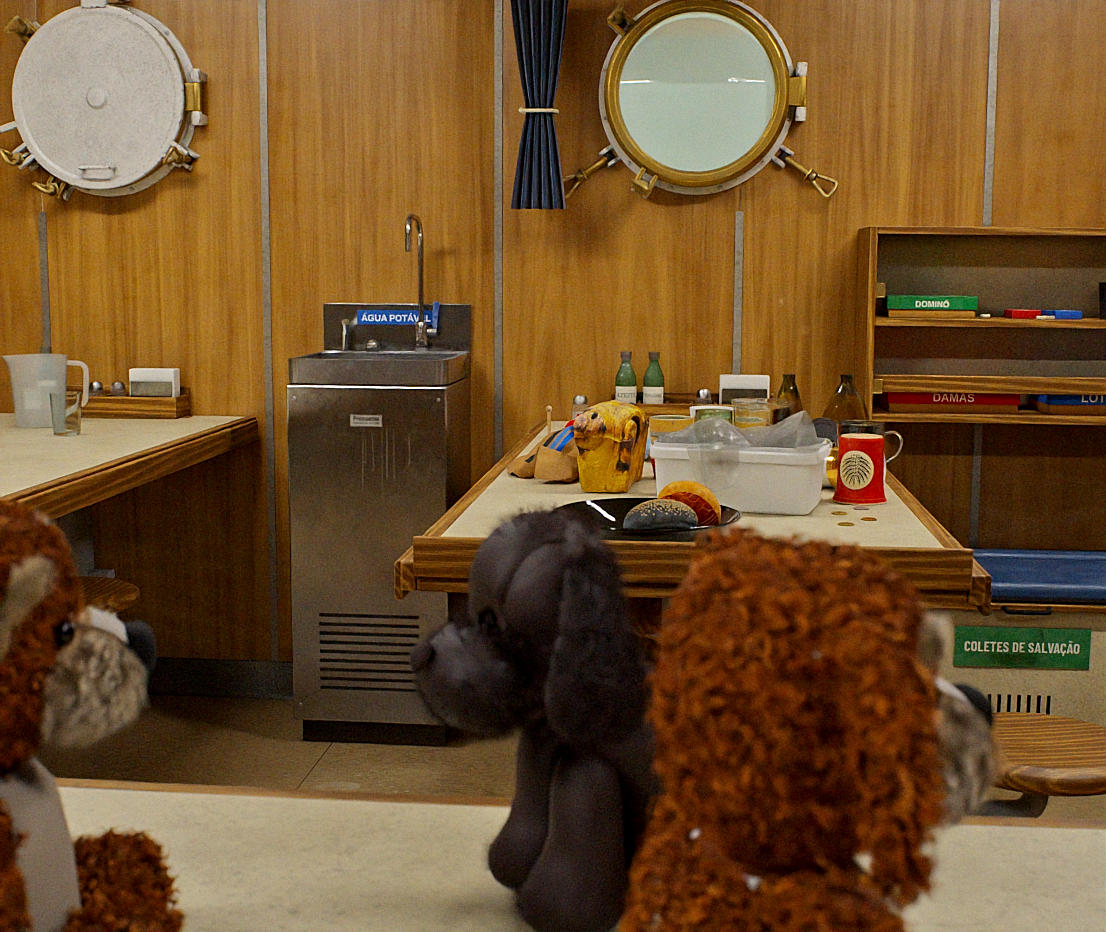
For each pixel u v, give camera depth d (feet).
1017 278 11.370
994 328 11.441
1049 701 10.510
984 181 11.312
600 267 11.709
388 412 10.834
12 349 12.296
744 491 7.362
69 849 2.257
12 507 2.193
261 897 2.827
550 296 11.781
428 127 11.690
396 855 3.038
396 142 11.732
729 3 11.139
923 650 1.731
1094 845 3.096
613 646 2.463
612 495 7.934
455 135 11.677
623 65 11.303
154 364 12.188
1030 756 6.633
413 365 10.766
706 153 11.341
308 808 3.301
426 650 2.586
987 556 11.490
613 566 2.503
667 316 11.710
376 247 11.865
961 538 11.721
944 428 11.614
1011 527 11.669
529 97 11.189
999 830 3.183
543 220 11.702
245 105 11.810
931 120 11.295
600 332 11.782
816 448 7.298
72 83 11.688
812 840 1.741
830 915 1.692
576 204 11.658
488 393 11.941
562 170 11.632
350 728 11.313
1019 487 11.619
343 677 11.155
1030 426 11.543
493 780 10.505
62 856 2.214
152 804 3.315
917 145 11.332
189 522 12.350
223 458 12.241
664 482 7.496
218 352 12.120
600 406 8.141
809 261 11.537
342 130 11.761
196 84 11.640
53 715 2.125
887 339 11.536
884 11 11.216
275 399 12.126
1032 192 11.295
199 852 3.043
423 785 10.393
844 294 11.546
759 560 1.796
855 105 11.336
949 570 5.849
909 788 1.563
